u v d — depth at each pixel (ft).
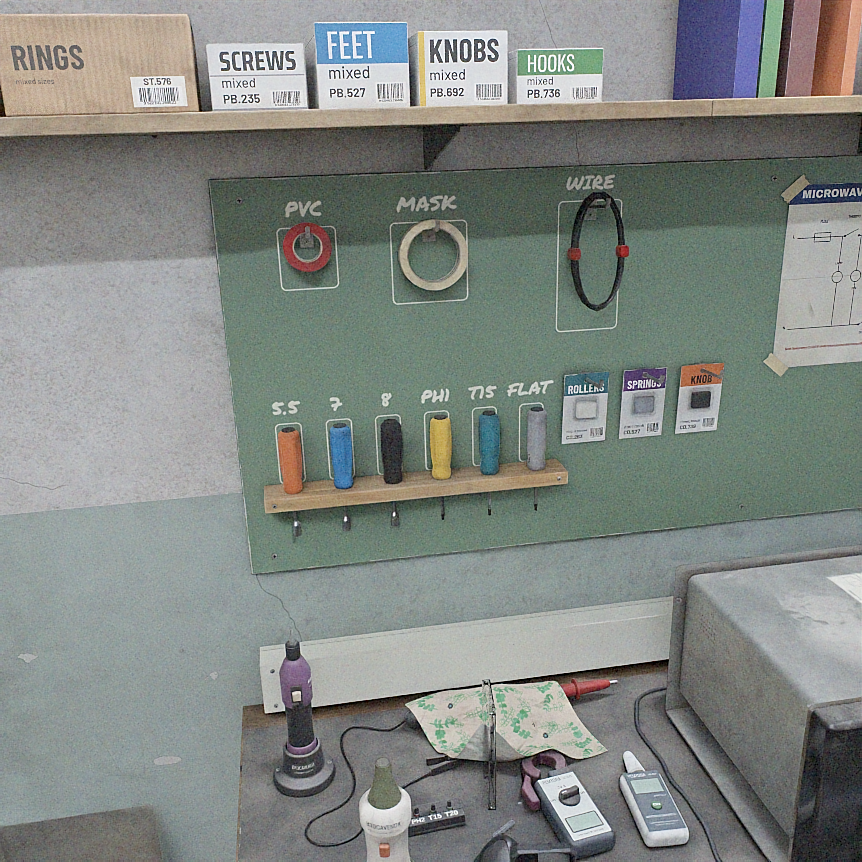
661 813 3.857
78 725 4.706
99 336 4.060
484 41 3.187
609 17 4.004
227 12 3.717
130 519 4.378
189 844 5.092
